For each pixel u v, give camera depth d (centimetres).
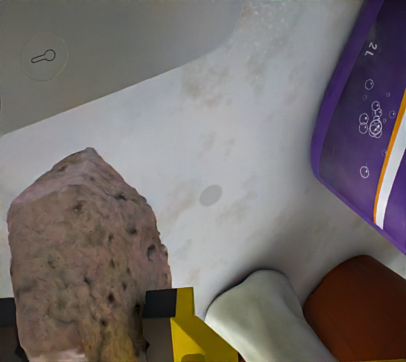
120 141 20.8
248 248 29.5
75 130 19.5
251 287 29.9
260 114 24.0
